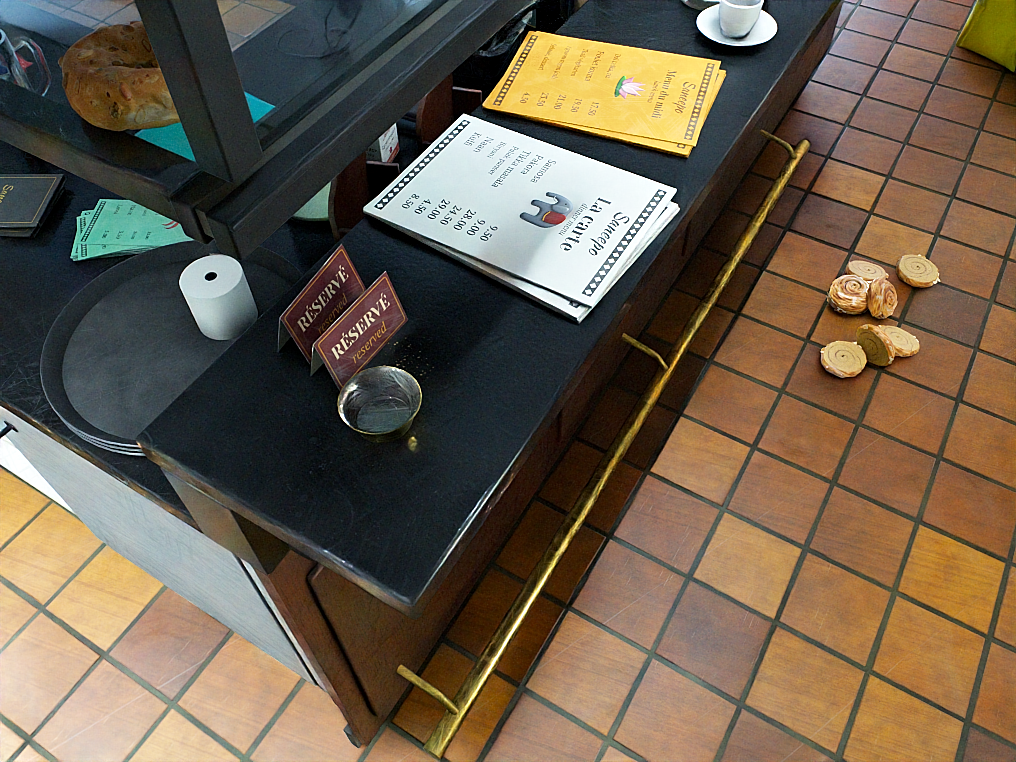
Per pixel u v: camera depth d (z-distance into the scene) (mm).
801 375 2229
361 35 1602
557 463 2077
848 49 3182
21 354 1126
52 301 1186
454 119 1338
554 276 954
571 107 1165
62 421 1057
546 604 1851
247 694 1743
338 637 1206
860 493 2008
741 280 2448
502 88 1196
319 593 1082
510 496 1698
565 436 1946
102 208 1287
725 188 2352
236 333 1101
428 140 1233
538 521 1977
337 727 1700
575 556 1920
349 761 1659
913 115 2922
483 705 1721
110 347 1101
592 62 1232
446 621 1703
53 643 1818
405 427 825
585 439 2117
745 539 1939
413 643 1529
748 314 2366
